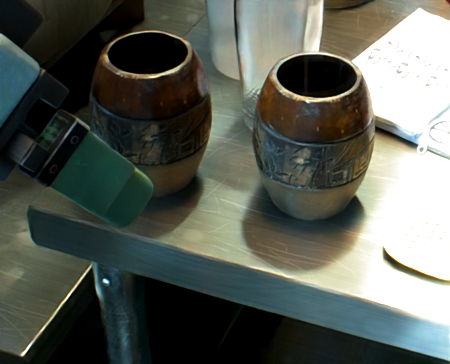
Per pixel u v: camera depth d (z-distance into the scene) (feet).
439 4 3.417
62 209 2.392
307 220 2.454
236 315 4.942
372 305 2.259
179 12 4.356
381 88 2.881
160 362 4.647
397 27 3.139
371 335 2.312
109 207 1.543
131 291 2.623
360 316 2.288
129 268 2.410
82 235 2.393
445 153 2.705
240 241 2.368
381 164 2.666
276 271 2.299
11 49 1.289
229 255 2.325
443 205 2.552
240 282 2.332
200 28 3.139
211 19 3.190
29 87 1.342
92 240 2.392
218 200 2.481
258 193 2.519
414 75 2.958
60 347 4.534
